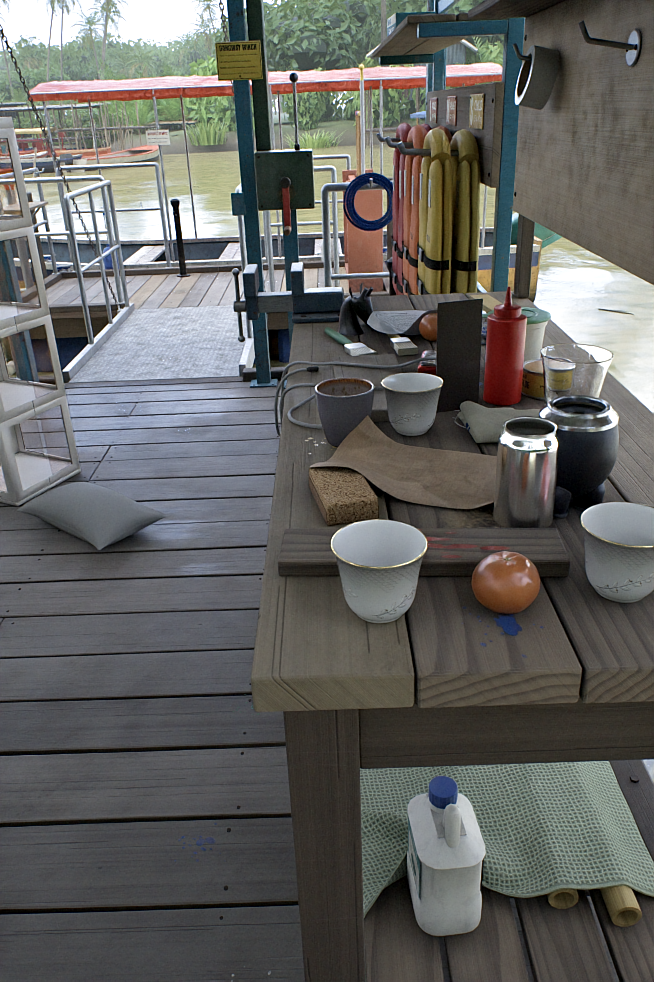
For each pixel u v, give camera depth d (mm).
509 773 1346
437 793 1088
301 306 1806
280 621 750
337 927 856
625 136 1166
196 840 1559
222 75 3479
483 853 1066
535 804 1275
